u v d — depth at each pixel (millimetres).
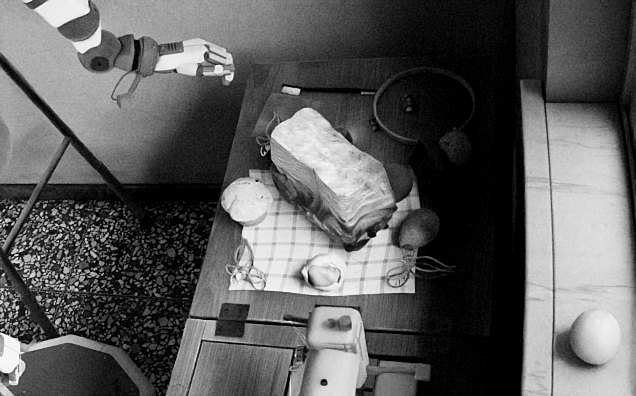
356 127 1285
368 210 1091
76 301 2307
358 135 1274
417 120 1237
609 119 774
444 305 1034
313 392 845
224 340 1162
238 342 1150
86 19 1173
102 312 2244
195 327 1198
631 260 677
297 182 1173
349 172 1065
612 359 635
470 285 1032
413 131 1228
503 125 1668
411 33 1573
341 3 1584
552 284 708
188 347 1182
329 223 1128
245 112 1417
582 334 623
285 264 1192
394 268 1077
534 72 989
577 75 780
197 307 1218
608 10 698
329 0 1590
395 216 1152
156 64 1228
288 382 1087
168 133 2143
